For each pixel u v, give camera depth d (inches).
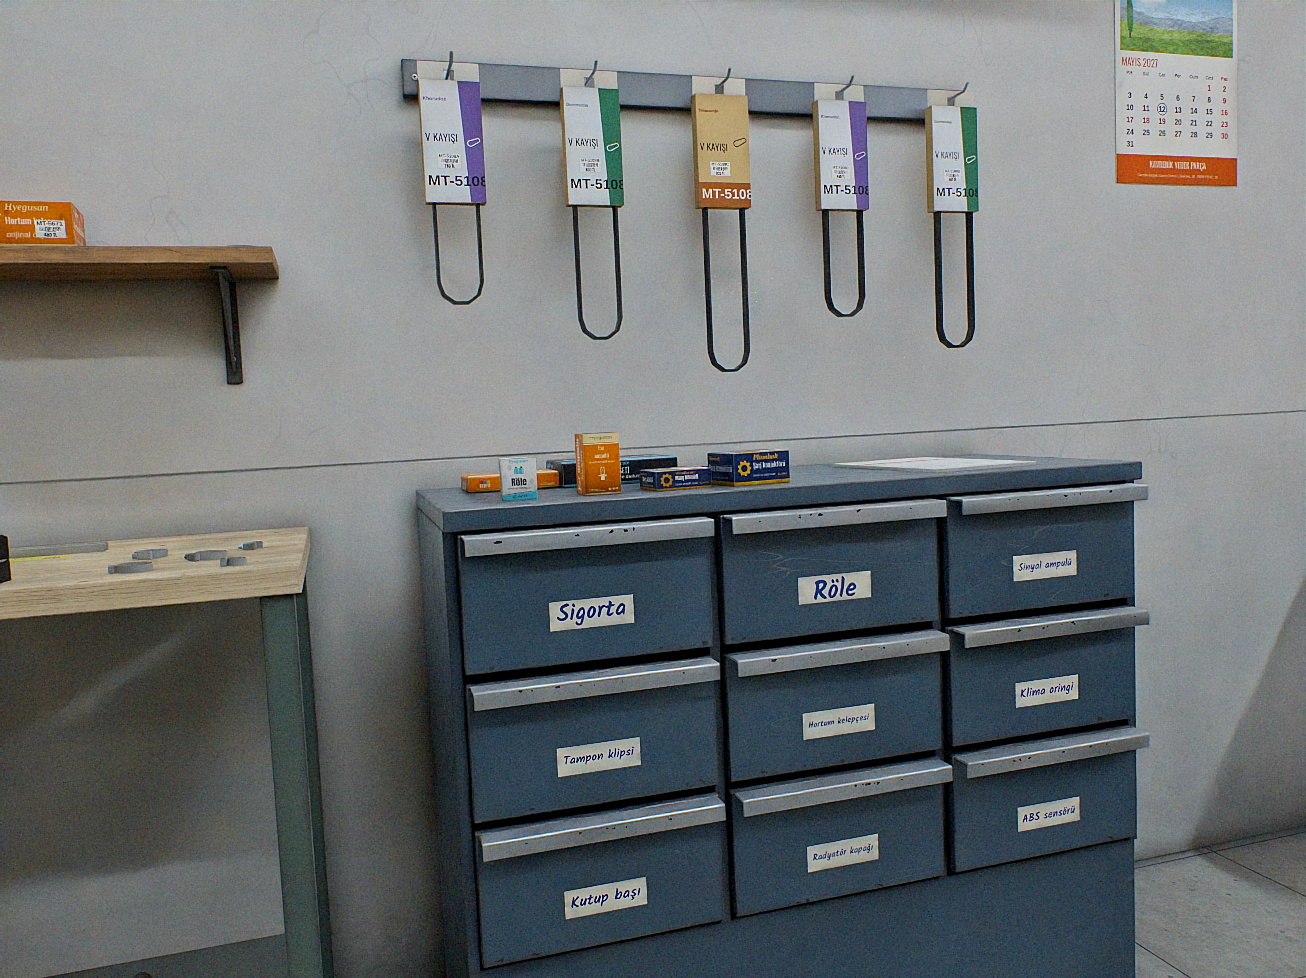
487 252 70.45
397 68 67.97
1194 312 88.80
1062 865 67.03
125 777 65.64
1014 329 83.46
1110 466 65.05
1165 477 88.94
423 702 71.01
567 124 68.13
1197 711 91.59
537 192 71.23
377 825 70.58
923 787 62.35
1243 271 90.13
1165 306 87.84
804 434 78.43
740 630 58.10
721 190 71.63
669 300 74.56
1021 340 83.73
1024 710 64.22
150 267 59.40
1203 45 87.26
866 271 79.16
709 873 58.44
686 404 75.44
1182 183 87.48
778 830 59.58
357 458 68.71
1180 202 87.65
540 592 54.51
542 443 72.41
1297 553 93.97
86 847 65.21
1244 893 84.01
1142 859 90.79
